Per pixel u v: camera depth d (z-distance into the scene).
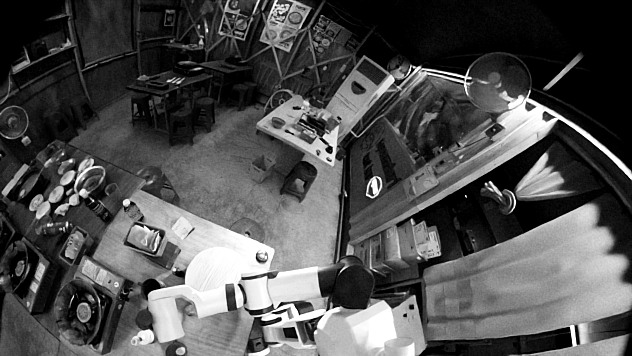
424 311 1.097
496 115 0.457
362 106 2.079
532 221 0.940
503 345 1.168
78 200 0.392
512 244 0.468
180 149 1.579
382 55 1.525
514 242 0.458
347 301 0.364
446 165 0.911
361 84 1.823
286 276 0.424
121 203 0.564
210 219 1.514
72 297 0.260
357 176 2.427
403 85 1.857
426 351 2.461
